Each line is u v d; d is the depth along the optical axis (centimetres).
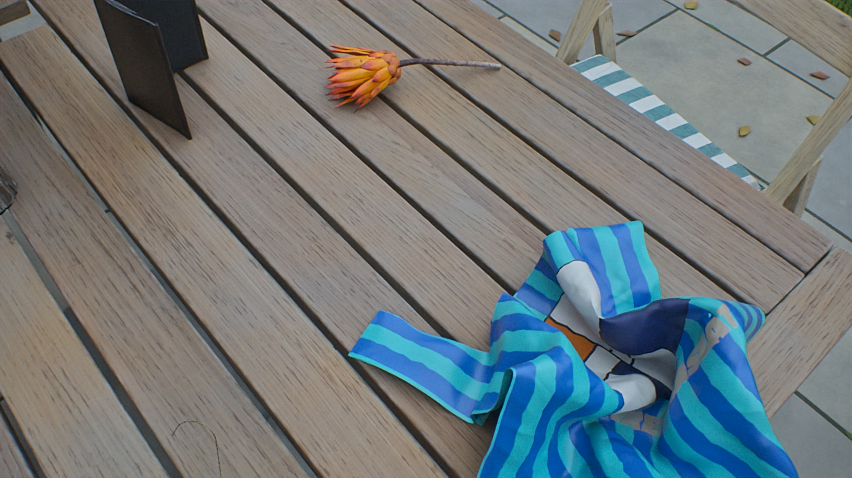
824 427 128.5
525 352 43.2
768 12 91.8
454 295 53.1
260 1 76.4
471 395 47.8
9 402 46.3
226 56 70.1
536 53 72.6
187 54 67.5
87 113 64.1
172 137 62.6
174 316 51.0
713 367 40.6
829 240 58.2
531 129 65.4
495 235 57.1
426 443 46.5
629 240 51.9
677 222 58.8
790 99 188.1
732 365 40.1
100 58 69.2
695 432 41.6
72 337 49.6
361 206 58.4
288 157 61.6
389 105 67.9
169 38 65.1
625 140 64.8
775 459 39.5
